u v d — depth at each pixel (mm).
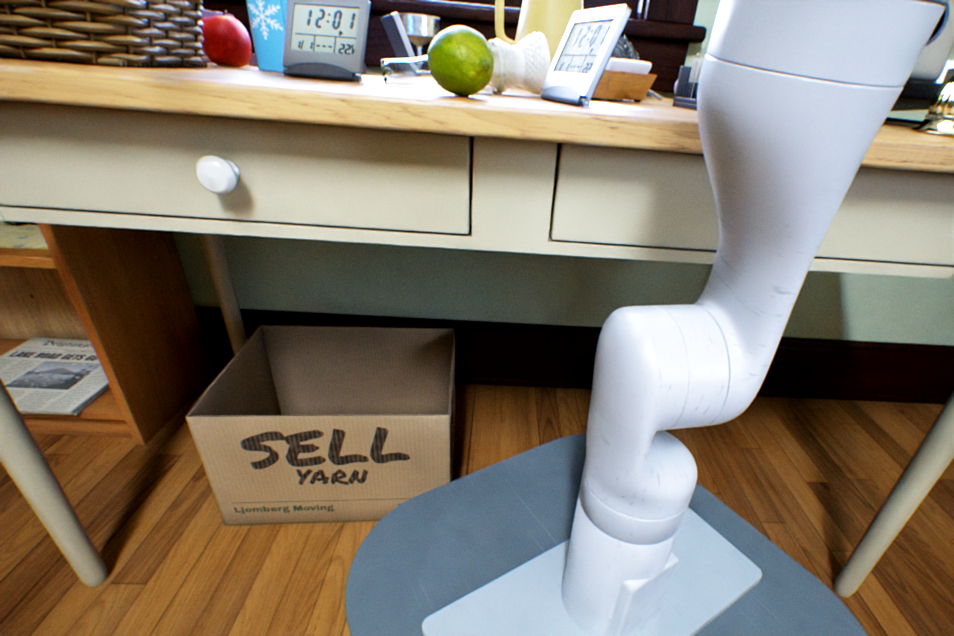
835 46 194
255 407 1008
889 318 1319
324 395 1138
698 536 573
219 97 383
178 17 509
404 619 471
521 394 1328
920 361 1374
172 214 472
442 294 1237
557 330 1289
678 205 484
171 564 818
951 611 852
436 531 563
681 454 393
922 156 425
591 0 974
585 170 463
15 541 833
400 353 1100
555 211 483
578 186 471
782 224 253
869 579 897
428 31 840
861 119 212
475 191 472
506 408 1267
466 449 1120
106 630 719
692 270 1226
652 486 351
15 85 375
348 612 473
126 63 455
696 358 309
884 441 1267
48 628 716
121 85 377
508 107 395
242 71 582
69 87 377
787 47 200
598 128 404
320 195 467
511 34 940
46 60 440
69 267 846
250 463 822
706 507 627
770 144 223
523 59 559
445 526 570
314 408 1153
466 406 1262
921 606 856
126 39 447
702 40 941
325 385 1124
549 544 559
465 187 468
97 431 1059
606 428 354
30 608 738
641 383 308
